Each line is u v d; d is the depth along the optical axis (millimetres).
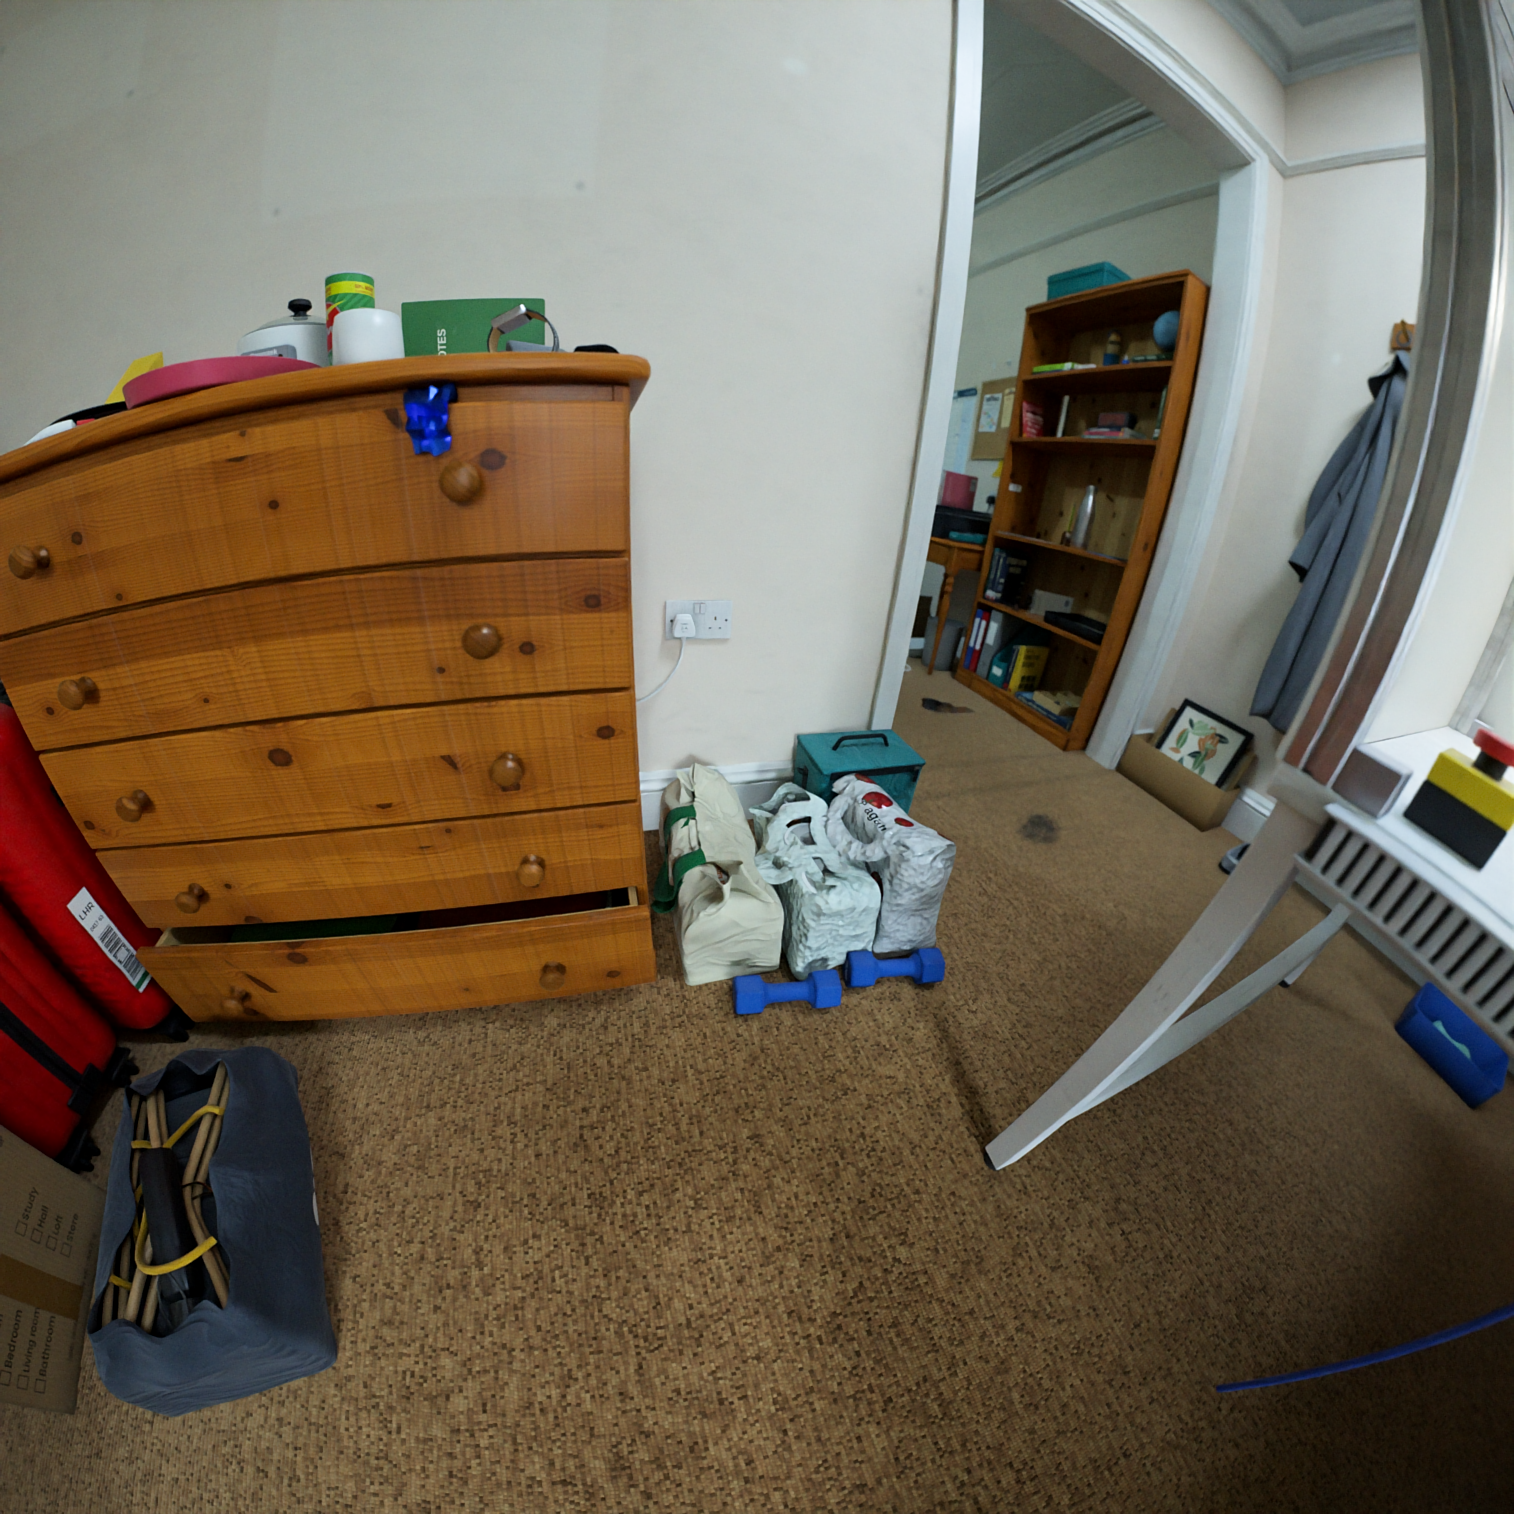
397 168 457
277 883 548
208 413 289
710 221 643
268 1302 274
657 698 1106
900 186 654
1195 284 954
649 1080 707
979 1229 517
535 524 453
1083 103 964
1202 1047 728
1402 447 151
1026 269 1789
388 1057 666
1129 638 1587
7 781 310
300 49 263
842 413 885
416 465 389
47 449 219
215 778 455
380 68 339
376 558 417
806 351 806
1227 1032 748
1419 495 152
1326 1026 711
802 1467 281
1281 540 1118
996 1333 396
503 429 398
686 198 612
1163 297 1106
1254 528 1198
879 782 1143
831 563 1048
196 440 297
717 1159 609
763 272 712
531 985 713
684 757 1204
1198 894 1117
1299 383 911
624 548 492
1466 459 118
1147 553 1443
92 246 294
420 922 729
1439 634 290
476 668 506
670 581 979
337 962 584
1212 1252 419
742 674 1131
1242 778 1357
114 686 359
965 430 2515
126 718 380
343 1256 403
